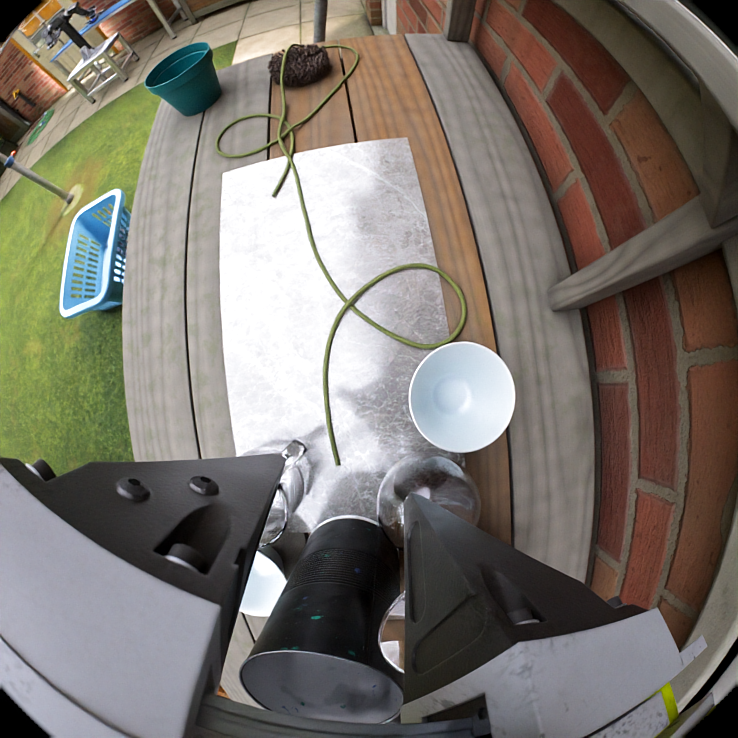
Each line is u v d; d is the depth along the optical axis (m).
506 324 0.325
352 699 0.153
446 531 0.071
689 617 0.111
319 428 0.329
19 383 1.310
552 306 0.316
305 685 0.164
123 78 1.368
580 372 0.317
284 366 0.334
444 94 0.343
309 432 0.330
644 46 0.072
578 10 0.101
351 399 0.329
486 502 0.316
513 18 0.222
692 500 0.160
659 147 0.142
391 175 0.339
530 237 0.327
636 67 0.095
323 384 0.327
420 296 0.330
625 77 0.132
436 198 0.336
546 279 0.324
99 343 1.263
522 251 0.327
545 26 0.182
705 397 0.156
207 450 0.336
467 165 0.336
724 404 0.133
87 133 1.395
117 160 1.333
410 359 0.328
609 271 0.206
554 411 0.317
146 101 1.359
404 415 0.325
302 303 0.337
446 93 0.343
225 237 0.346
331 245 0.338
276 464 0.083
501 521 0.314
